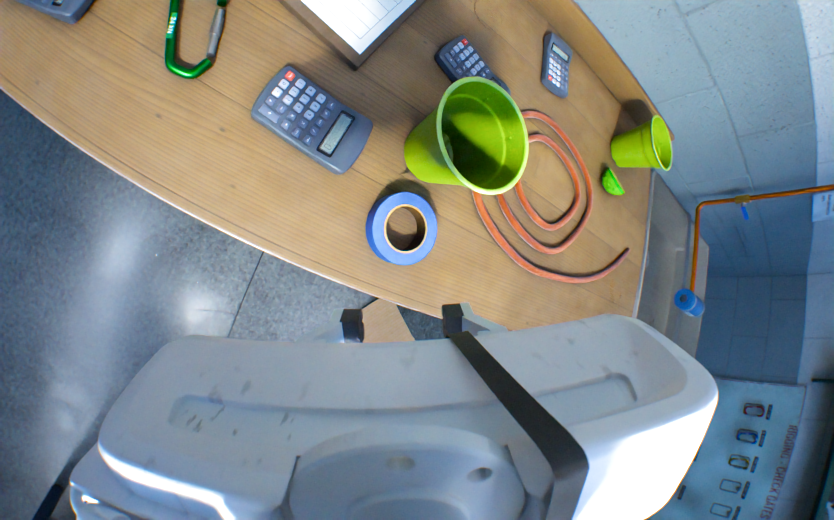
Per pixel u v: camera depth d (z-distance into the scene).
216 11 0.288
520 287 0.465
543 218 0.514
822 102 0.445
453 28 0.472
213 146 0.281
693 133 0.743
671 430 0.053
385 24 0.393
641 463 0.053
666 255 1.143
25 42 0.171
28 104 0.175
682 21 0.504
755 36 0.440
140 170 0.239
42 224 0.626
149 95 0.250
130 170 0.234
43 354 0.534
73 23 0.201
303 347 0.111
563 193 0.553
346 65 0.370
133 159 0.236
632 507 0.055
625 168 0.705
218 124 0.286
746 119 0.613
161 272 0.842
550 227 0.505
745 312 1.363
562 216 0.543
